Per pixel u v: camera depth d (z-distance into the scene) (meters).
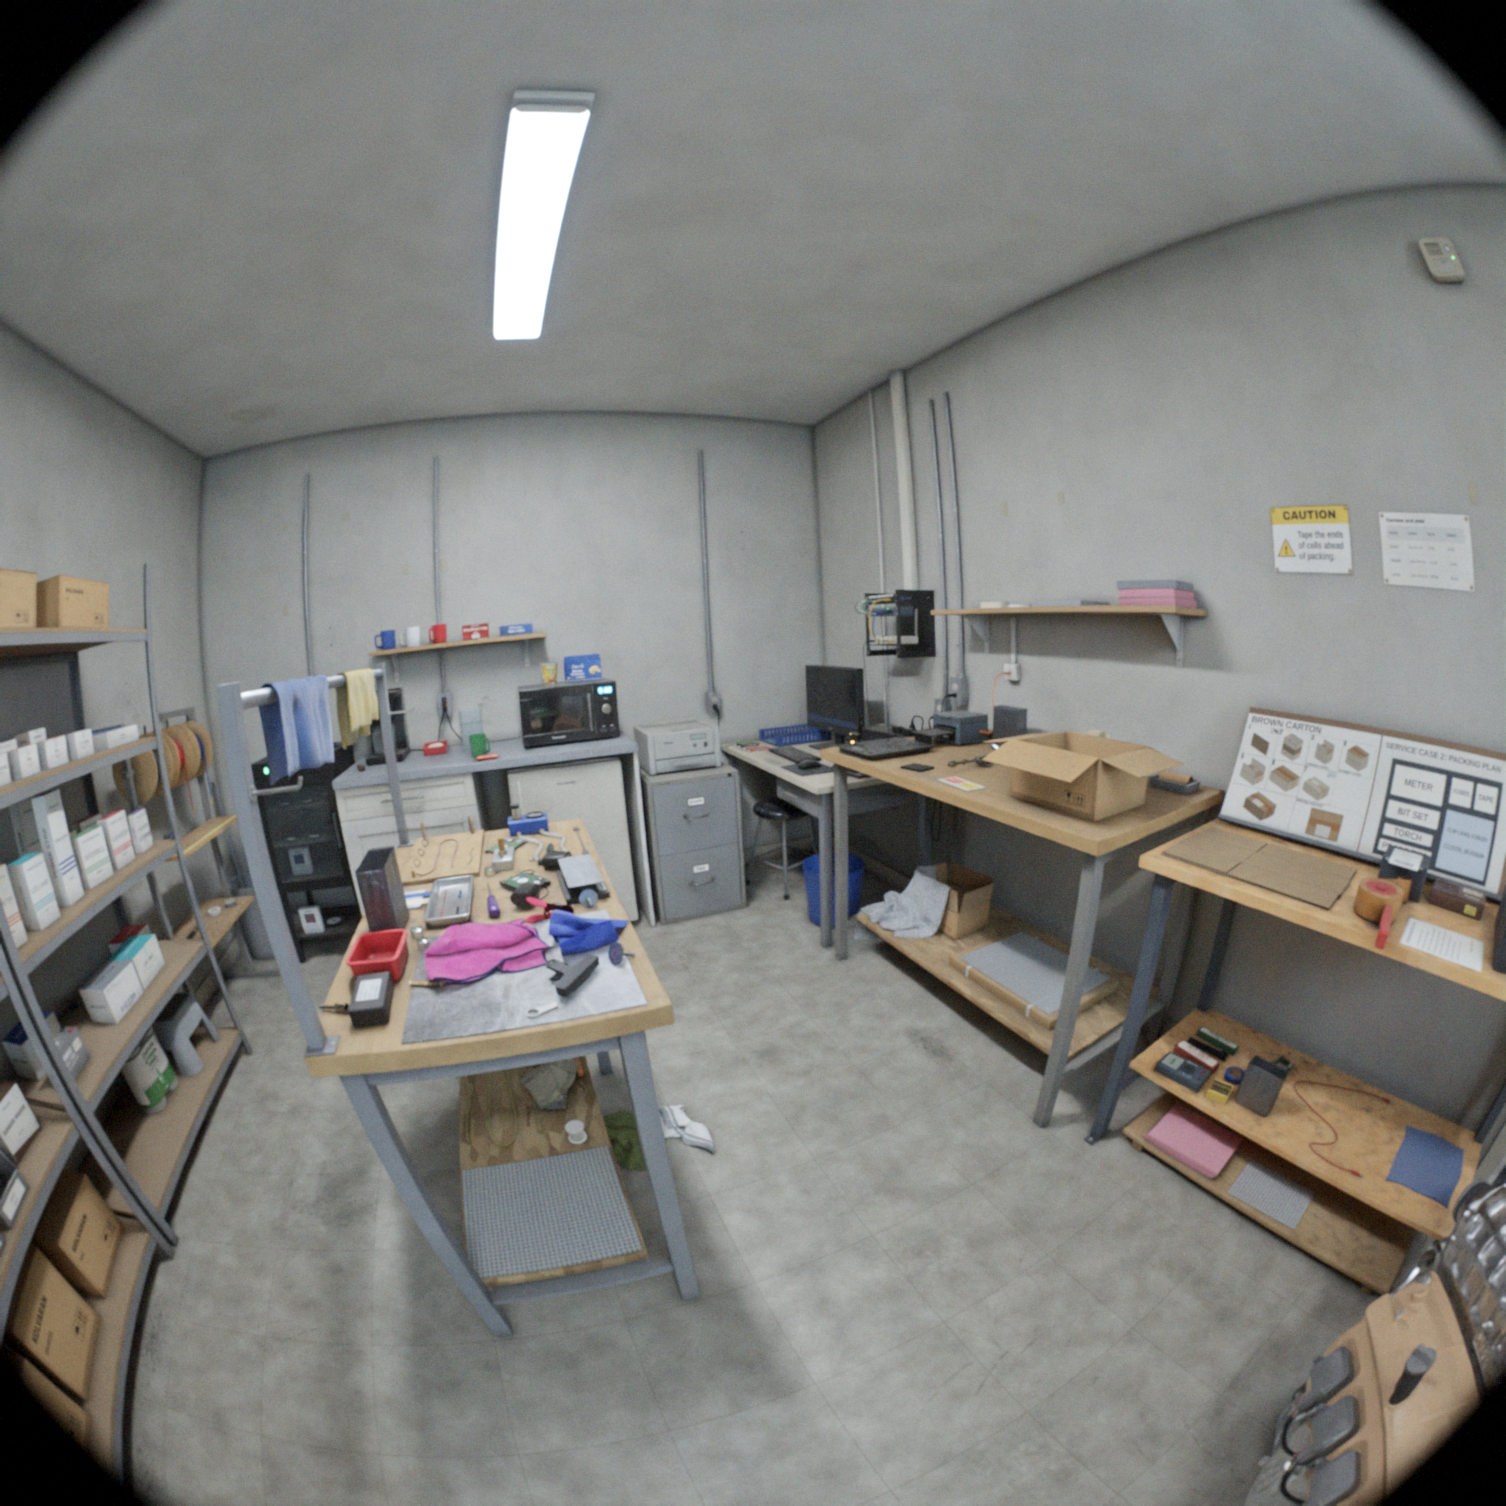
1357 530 0.927
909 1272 1.006
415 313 1.534
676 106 0.822
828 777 2.566
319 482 2.353
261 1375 0.440
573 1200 1.081
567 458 2.868
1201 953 1.525
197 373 1.282
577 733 2.737
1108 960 1.897
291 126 0.486
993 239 1.352
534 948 0.936
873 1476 0.502
